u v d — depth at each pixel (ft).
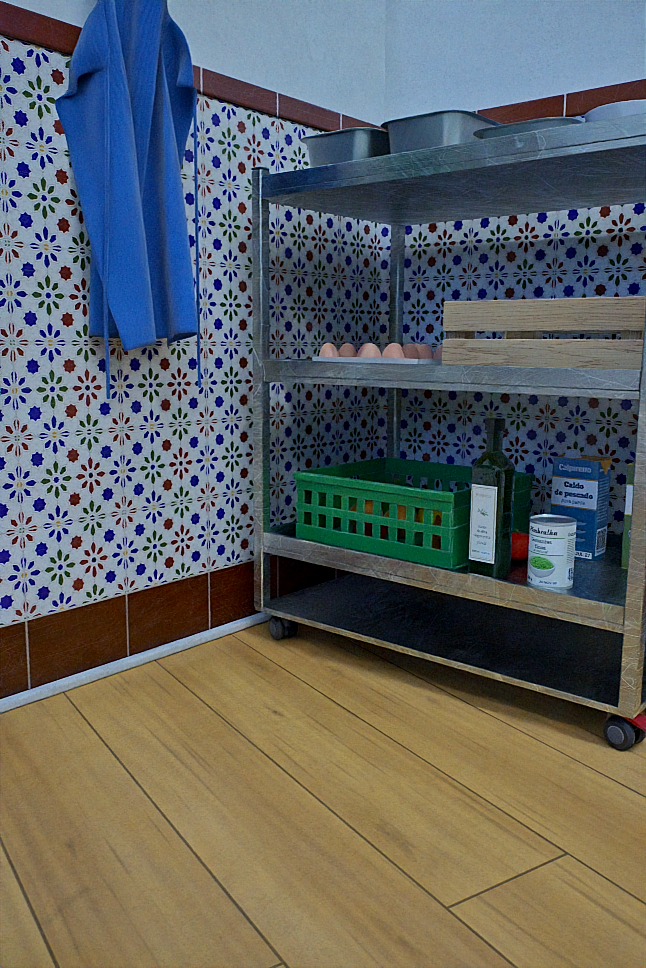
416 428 6.597
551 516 4.674
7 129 4.198
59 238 4.481
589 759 4.033
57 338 4.538
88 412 4.737
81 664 4.881
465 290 6.178
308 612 5.373
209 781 3.800
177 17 4.926
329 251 6.137
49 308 4.482
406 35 6.265
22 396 4.420
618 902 3.001
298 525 5.546
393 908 2.958
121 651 5.091
